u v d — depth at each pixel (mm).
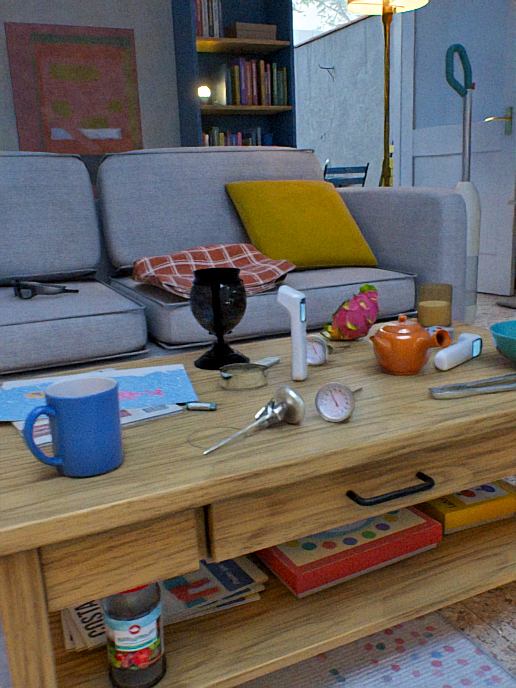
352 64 5489
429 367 1097
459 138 4046
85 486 715
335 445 795
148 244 2162
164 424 890
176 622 940
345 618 933
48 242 2029
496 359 1126
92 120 3573
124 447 817
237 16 3807
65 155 2080
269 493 789
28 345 1556
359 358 1170
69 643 899
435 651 1033
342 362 1149
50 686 711
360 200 2333
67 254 2059
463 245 2009
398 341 1033
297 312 1017
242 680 842
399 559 1064
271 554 1030
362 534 1068
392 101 5081
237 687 977
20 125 3428
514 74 3664
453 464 909
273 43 3633
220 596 973
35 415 706
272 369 1126
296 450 785
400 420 866
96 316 1625
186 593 981
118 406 751
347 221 2210
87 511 666
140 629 791
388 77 2589
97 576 719
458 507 1140
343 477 832
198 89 3505
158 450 803
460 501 1161
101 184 2148
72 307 1671
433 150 4231
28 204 2007
